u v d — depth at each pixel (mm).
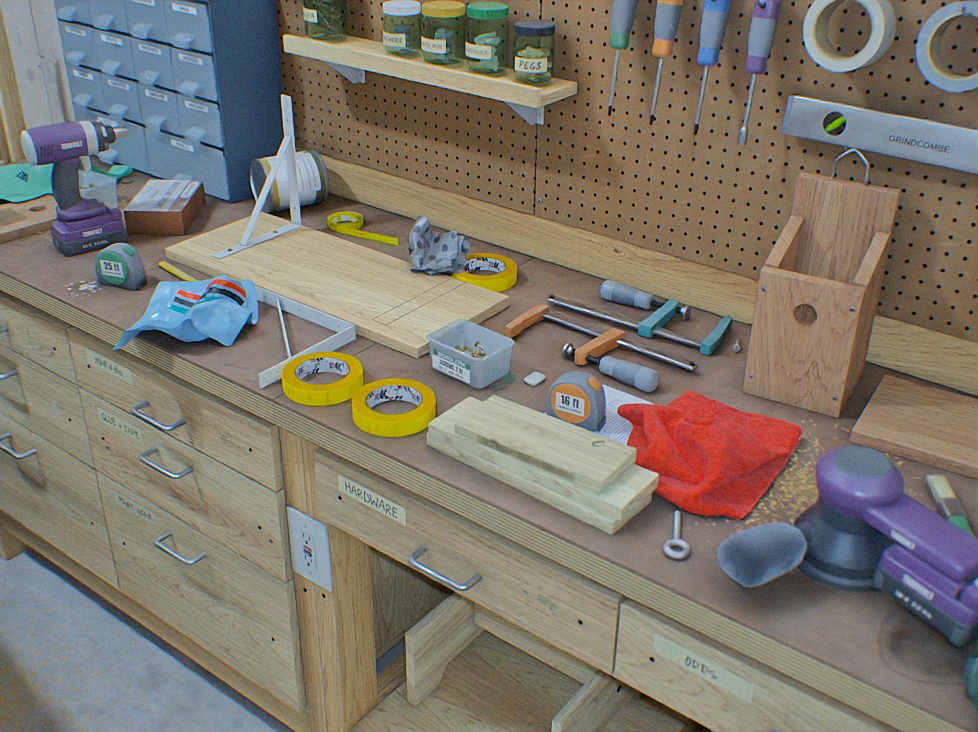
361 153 2160
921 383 1610
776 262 1494
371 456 1455
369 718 1929
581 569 1286
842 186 1513
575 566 1291
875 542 1195
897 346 1622
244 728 2165
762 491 1357
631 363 1590
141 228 2057
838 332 1466
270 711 2068
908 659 1114
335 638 1788
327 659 1832
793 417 1522
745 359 1667
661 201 1773
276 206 2136
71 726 2164
